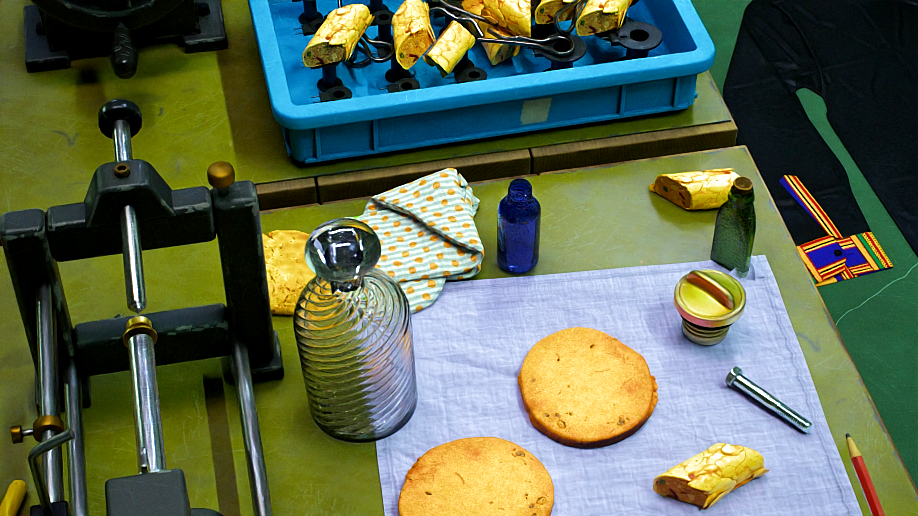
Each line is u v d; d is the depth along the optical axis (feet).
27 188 4.453
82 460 3.618
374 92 4.681
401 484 3.747
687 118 4.665
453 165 4.532
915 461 6.842
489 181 4.486
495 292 4.177
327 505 3.712
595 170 4.509
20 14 5.002
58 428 3.349
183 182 4.471
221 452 3.818
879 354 7.261
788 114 8.391
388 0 4.990
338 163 4.527
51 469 3.274
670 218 4.375
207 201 3.608
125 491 2.756
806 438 3.845
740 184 4.059
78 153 4.554
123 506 2.735
